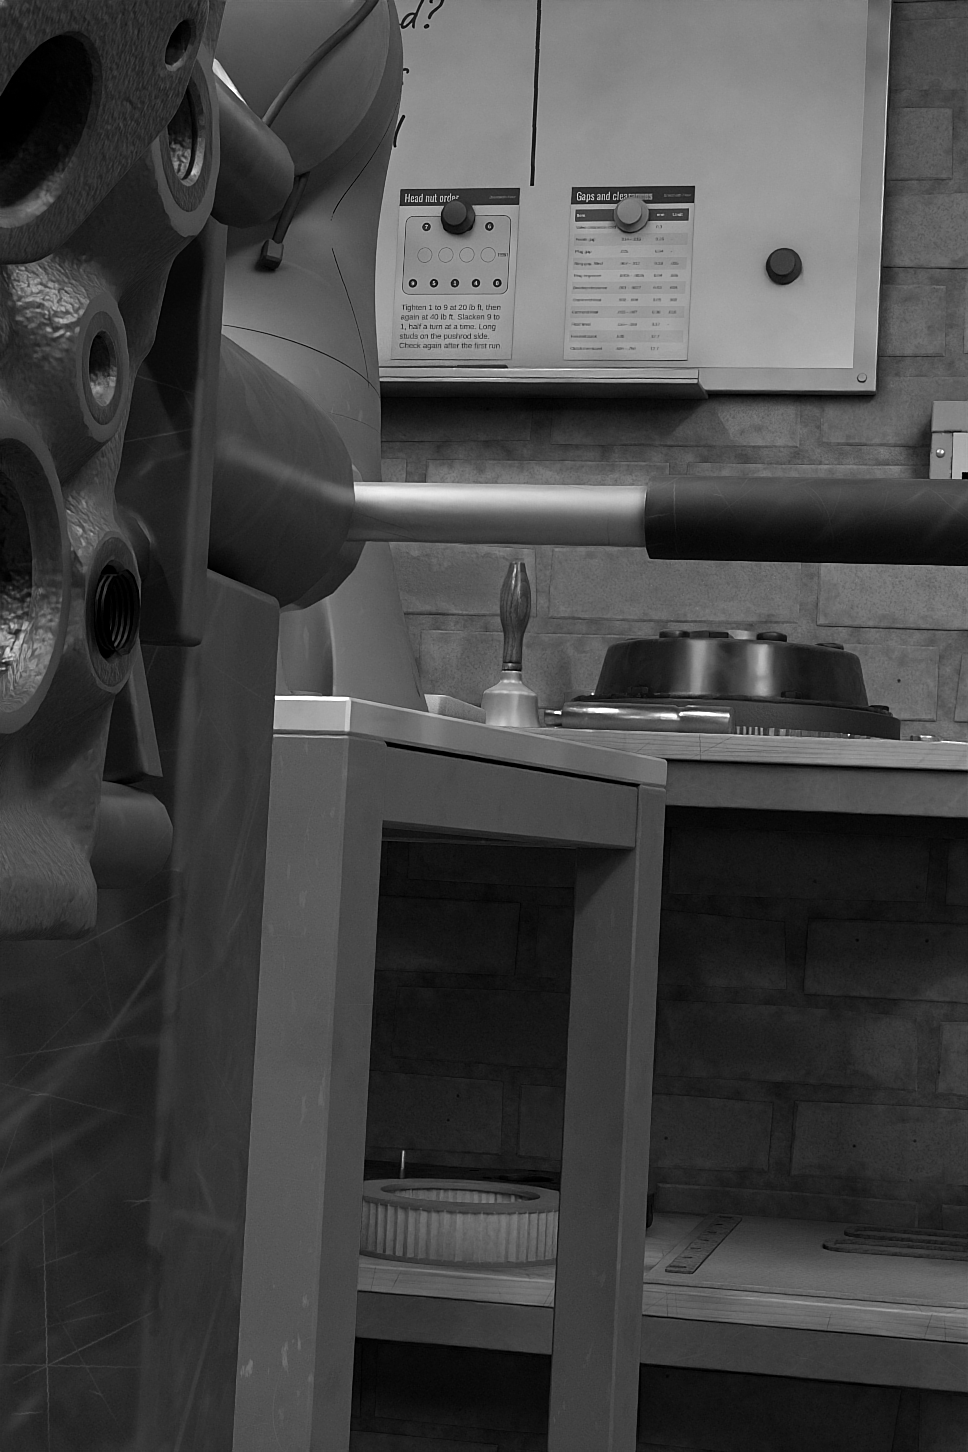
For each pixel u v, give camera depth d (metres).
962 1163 2.041
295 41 1.243
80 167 0.383
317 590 0.775
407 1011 2.149
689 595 2.124
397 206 2.191
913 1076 2.055
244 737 0.672
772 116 2.126
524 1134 2.119
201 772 0.639
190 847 0.633
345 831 1.081
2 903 0.408
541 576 2.154
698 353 2.124
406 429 2.188
